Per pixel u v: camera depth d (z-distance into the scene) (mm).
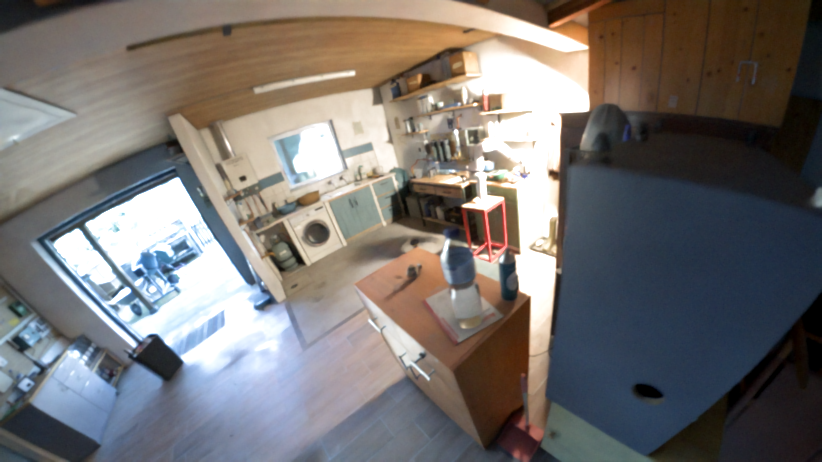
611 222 363
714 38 806
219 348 2248
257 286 3324
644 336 424
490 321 876
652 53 1057
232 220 2138
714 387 355
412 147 4063
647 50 1064
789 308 221
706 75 940
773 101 777
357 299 2670
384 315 1018
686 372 388
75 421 1011
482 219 3065
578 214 397
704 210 257
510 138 2476
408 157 4305
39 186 815
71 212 1300
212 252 5590
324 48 1507
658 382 449
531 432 1277
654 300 374
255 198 3036
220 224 2774
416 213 4358
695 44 885
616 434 654
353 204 3764
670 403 450
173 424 1450
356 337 2188
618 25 1073
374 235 4109
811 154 978
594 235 397
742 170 298
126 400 1631
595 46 1235
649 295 377
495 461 1247
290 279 3317
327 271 3322
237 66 1204
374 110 3868
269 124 2795
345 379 1815
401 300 1045
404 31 1608
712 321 313
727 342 307
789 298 217
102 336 1801
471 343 812
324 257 3730
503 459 1251
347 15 685
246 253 2358
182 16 323
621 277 400
